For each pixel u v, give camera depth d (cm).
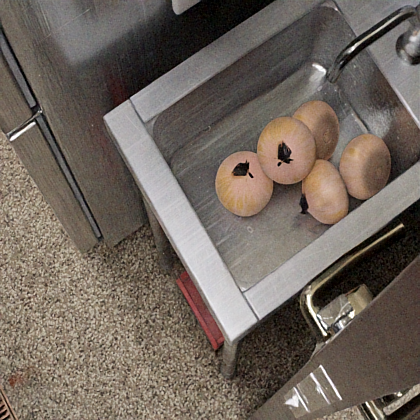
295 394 70.0
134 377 174.7
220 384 174.3
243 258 114.2
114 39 99.1
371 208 101.6
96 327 177.6
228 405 173.1
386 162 112.0
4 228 183.5
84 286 180.0
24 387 174.0
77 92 104.3
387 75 106.5
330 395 53.8
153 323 177.9
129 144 103.8
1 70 92.1
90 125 115.1
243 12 116.6
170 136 112.9
